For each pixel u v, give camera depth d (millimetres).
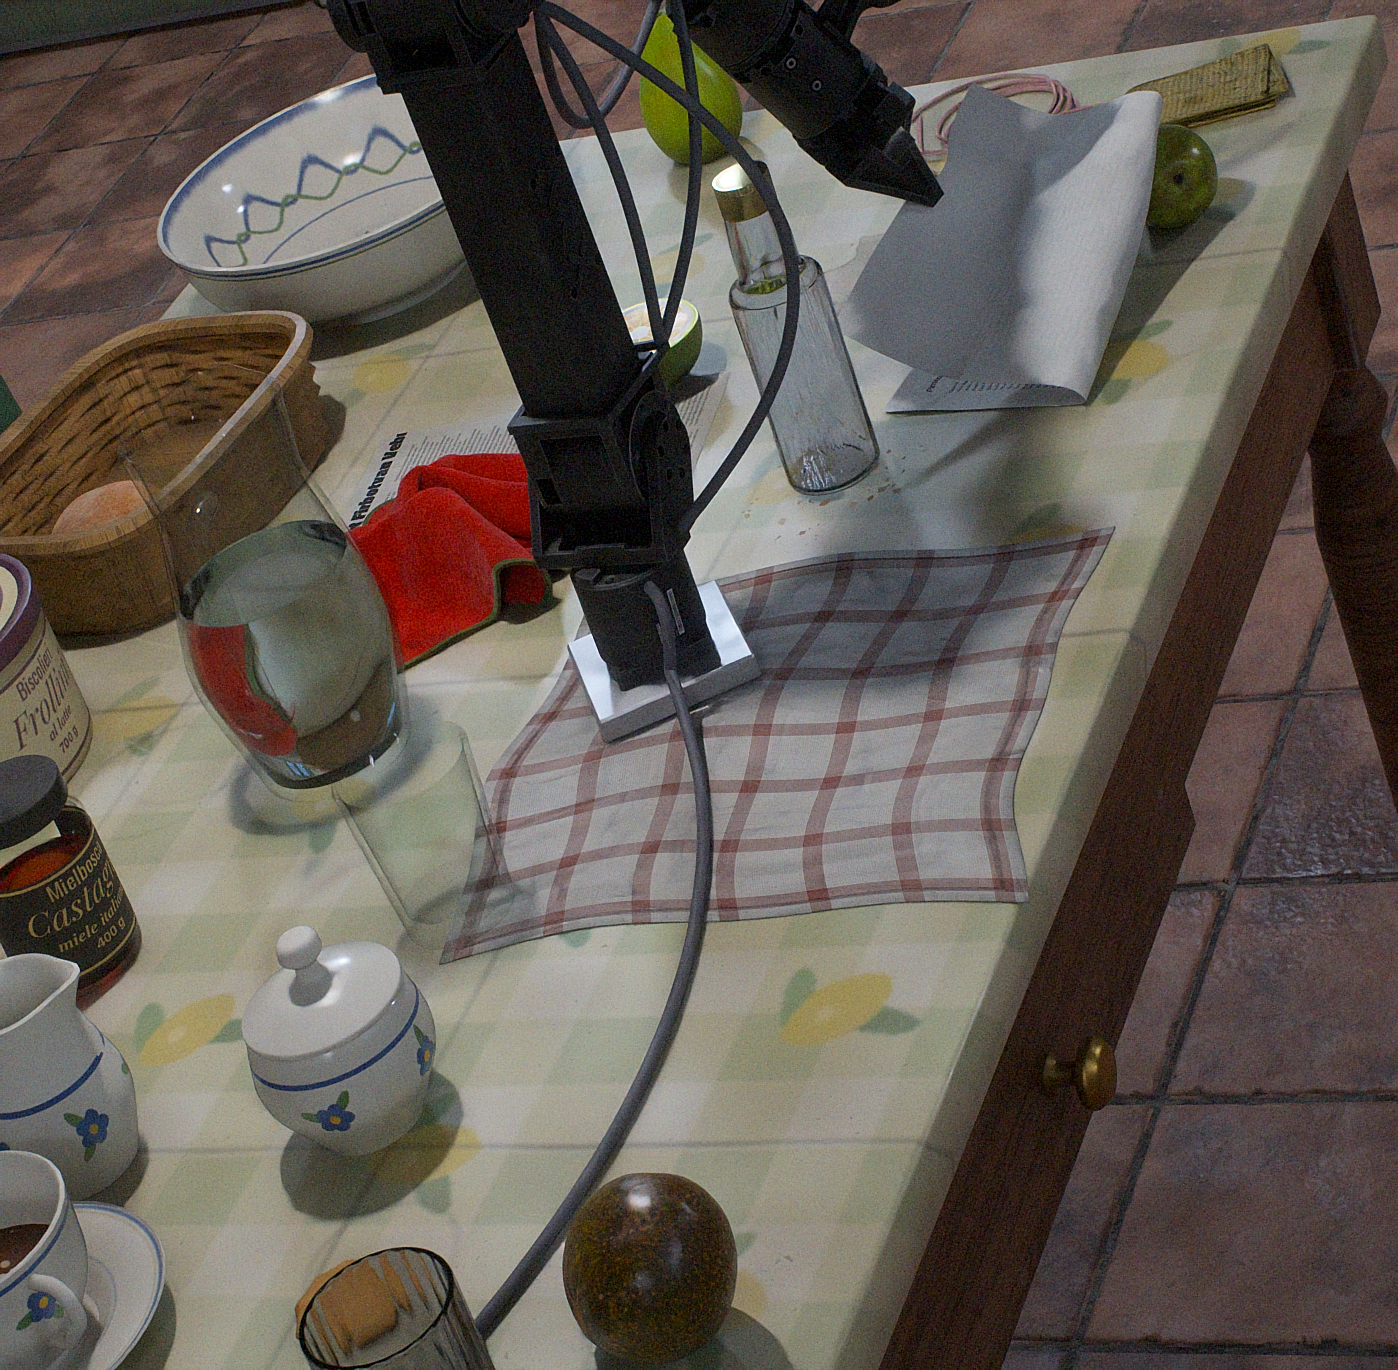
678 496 1894
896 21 4620
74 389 2348
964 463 2032
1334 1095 2723
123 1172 1745
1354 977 2821
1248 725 3136
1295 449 2259
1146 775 1921
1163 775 1944
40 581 2188
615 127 4641
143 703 2120
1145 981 2900
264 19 5402
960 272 2118
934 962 1672
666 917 1770
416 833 1908
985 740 1802
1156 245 2166
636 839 1834
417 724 1998
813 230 2336
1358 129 2265
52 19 5603
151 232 4872
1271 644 3224
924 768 1800
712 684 1913
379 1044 1659
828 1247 1537
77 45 5585
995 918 1684
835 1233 1542
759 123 2500
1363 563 2433
